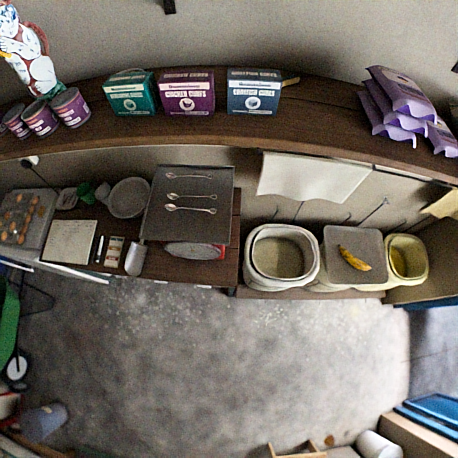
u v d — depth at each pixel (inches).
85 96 15.14
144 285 62.35
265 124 12.96
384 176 28.78
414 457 27.37
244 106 12.61
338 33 12.08
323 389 50.24
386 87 10.46
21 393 40.66
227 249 32.25
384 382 49.39
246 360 54.42
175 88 11.10
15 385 41.86
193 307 60.19
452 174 12.18
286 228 43.36
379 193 33.42
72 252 31.25
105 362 52.65
